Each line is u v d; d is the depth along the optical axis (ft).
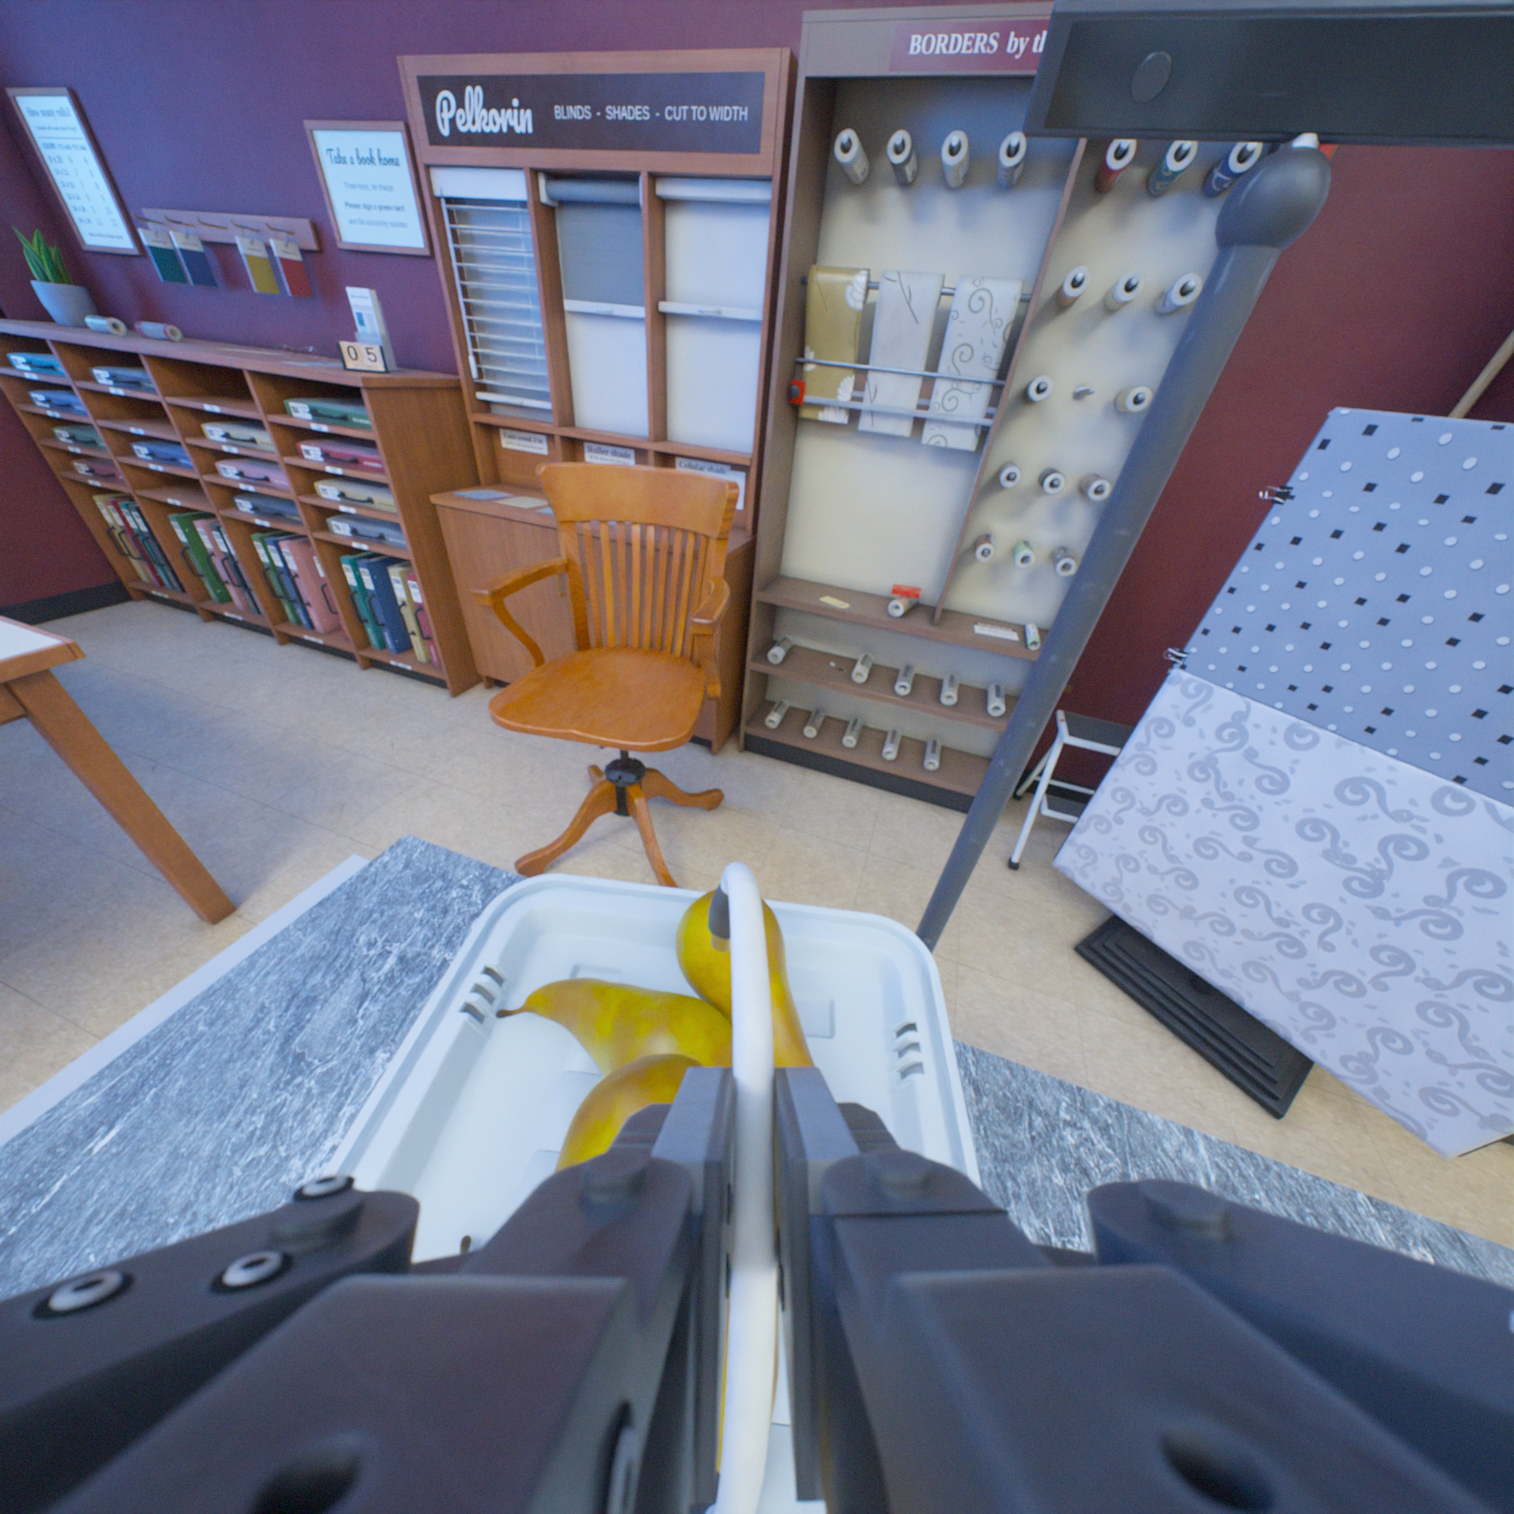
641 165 4.500
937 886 1.256
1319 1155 3.783
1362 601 3.120
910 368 4.664
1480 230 3.563
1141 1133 1.609
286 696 7.082
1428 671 2.983
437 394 6.004
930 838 6.039
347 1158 0.741
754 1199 0.224
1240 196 0.566
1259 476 4.572
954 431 4.816
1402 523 2.924
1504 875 2.918
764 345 4.896
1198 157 3.750
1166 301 3.895
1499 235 3.549
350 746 6.383
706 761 6.799
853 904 5.186
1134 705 5.910
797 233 4.186
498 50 4.733
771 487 5.241
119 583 8.657
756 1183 0.226
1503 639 2.749
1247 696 3.677
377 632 7.522
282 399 5.997
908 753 6.683
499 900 1.092
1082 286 3.895
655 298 5.072
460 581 6.657
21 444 7.407
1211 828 4.018
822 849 5.742
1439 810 3.053
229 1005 1.659
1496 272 3.630
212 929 4.368
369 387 5.324
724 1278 0.177
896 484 5.471
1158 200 3.912
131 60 5.785
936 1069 0.927
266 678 7.380
